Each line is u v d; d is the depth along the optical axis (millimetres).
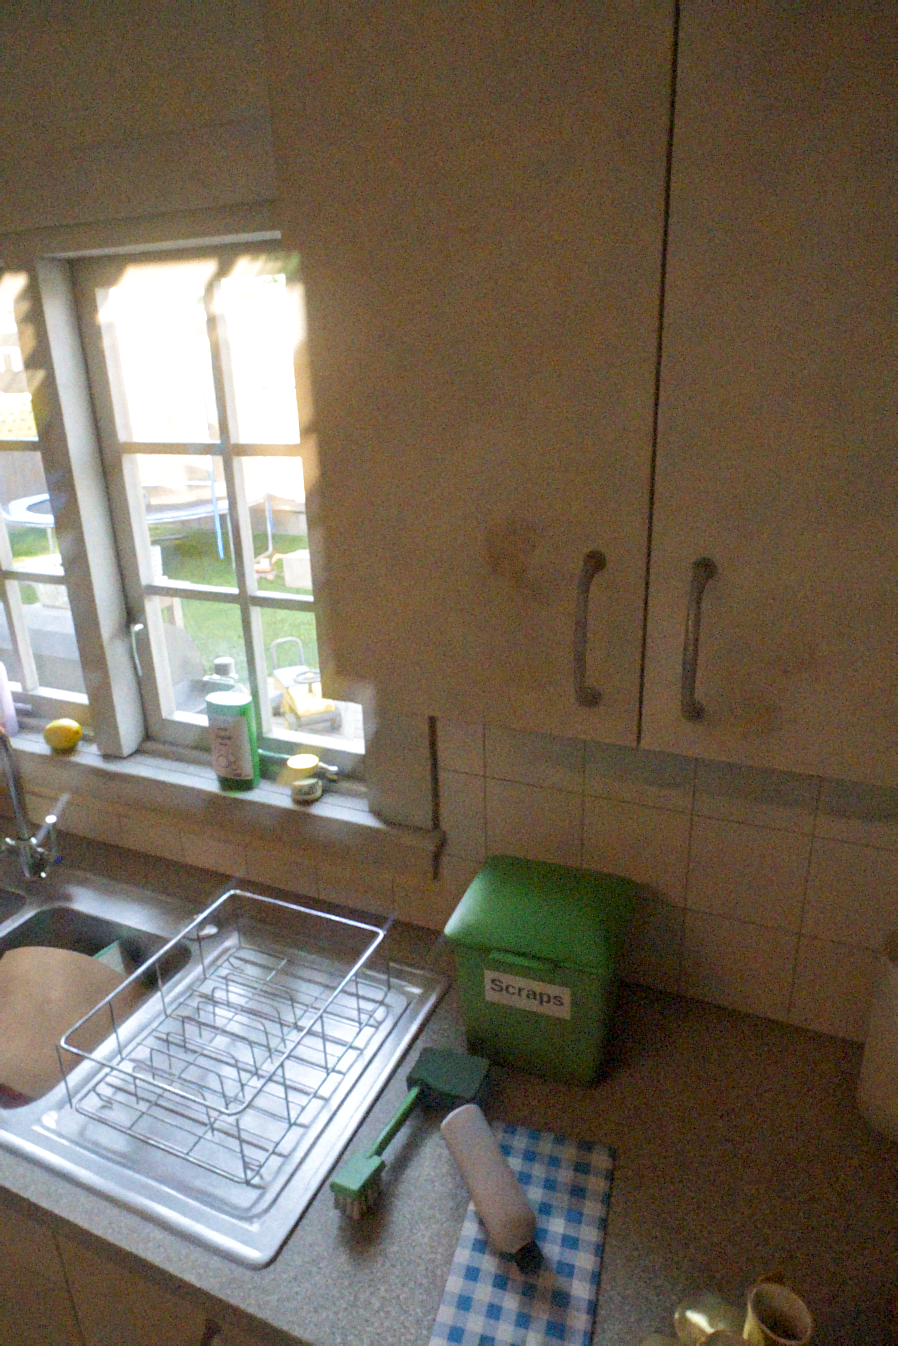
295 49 708
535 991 1050
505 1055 1113
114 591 1525
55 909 1493
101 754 1620
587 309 680
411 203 710
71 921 1494
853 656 682
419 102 681
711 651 729
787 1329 762
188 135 1111
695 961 1214
